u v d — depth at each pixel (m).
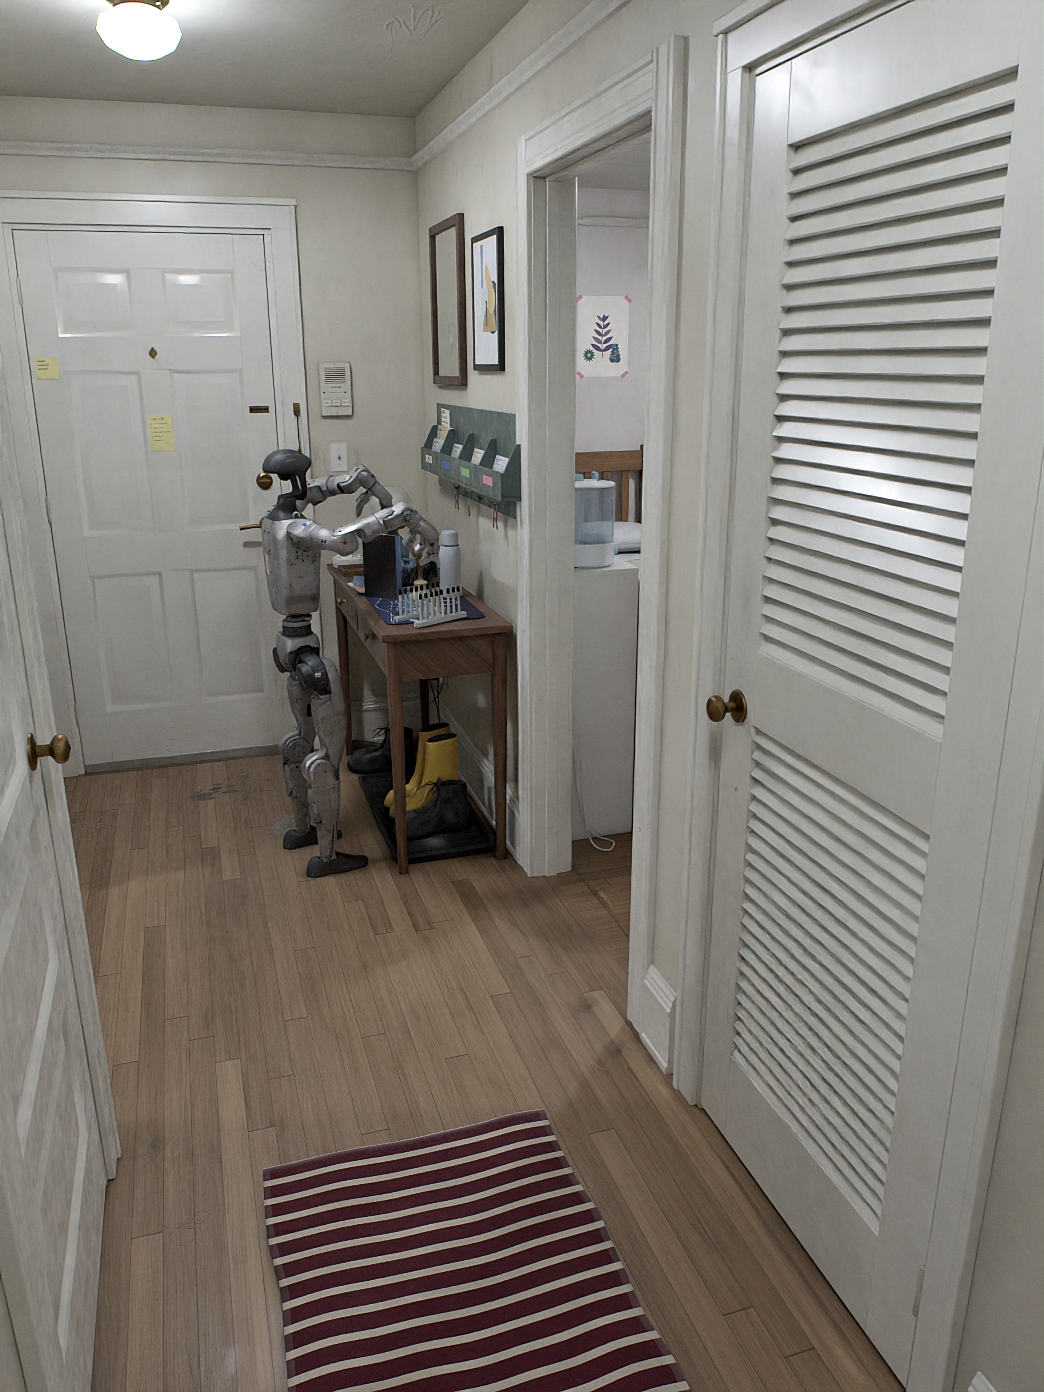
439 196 3.634
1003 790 1.283
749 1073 2.052
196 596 4.128
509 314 3.015
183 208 3.700
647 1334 1.733
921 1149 1.534
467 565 3.756
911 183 1.362
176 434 3.928
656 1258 1.897
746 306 1.775
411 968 2.824
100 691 4.107
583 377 5.727
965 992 1.409
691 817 2.139
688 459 2.037
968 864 1.380
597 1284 1.831
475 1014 2.622
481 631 3.157
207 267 3.795
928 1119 1.512
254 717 4.328
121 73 3.219
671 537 2.143
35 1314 1.200
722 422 1.862
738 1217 1.988
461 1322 1.763
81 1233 1.713
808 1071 1.840
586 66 2.315
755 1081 2.030
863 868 1.625
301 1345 1.715
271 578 3.158
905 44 1.336
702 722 2.055
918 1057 1.522
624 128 2.159
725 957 2.093
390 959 2.867
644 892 2.414
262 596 4.196
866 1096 1.674
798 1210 1.904
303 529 2.977
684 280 1.978
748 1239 1.936
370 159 3.838
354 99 3.584
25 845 1.656
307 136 3.771
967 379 1.320
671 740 2.239
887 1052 1.612
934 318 1.346
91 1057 1.996
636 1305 1.789
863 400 1.528
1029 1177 1.322
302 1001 2.678
